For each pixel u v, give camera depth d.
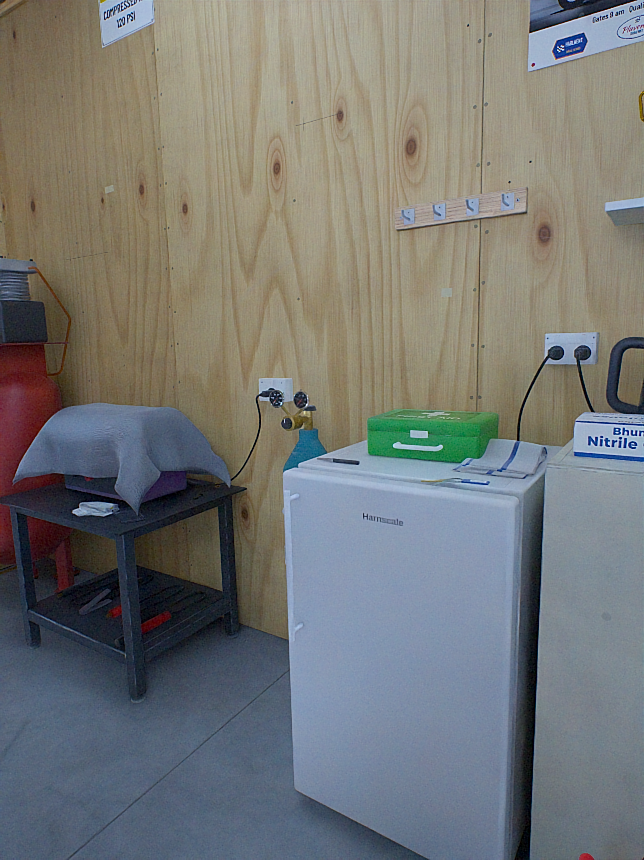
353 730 1.207
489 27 1.381
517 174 1.396
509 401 1.490
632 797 0.934
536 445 1.219
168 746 1.550
